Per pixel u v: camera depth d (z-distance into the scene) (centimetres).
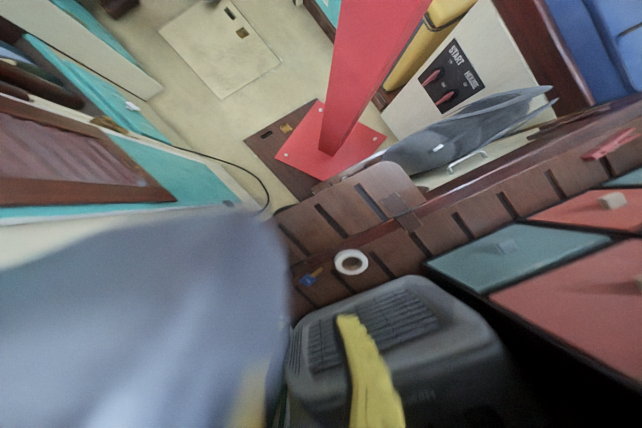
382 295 21.3
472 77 36.5
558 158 20.7
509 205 22.2
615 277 11.9
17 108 18.7
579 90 27.3
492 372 12.7
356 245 23.0
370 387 5.7
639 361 8.5
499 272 16.4
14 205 13.2
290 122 70.0
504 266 16.7
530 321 11.9
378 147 71.9
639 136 20.1
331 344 17.8
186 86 67.5
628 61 23.7
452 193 21.5
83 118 28.6
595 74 26.0
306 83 67.0
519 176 21.1
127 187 22.8
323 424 14.2
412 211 22.0
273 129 70.6
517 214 22.2
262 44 64.4
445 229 22.6
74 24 42.1
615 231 14.9
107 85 49.7
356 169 48.0
